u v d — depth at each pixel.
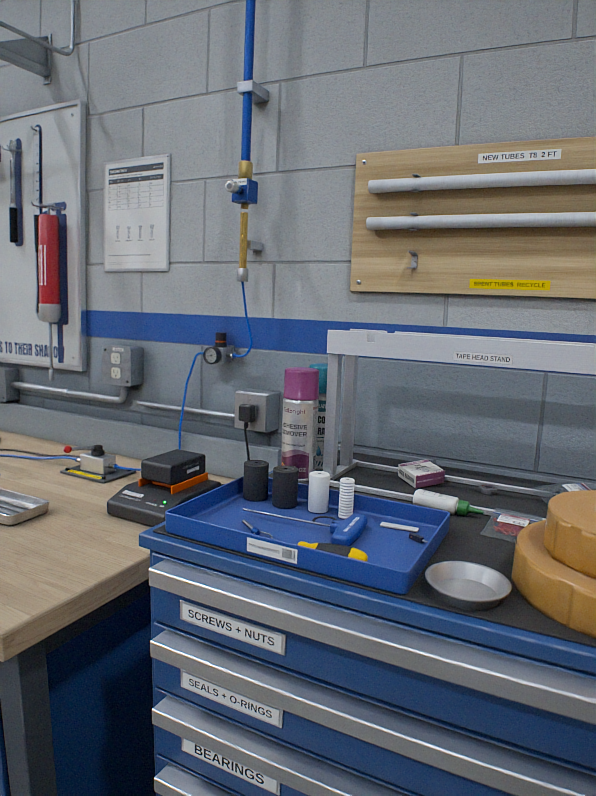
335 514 0.851
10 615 0.736
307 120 1.232
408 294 1.178
